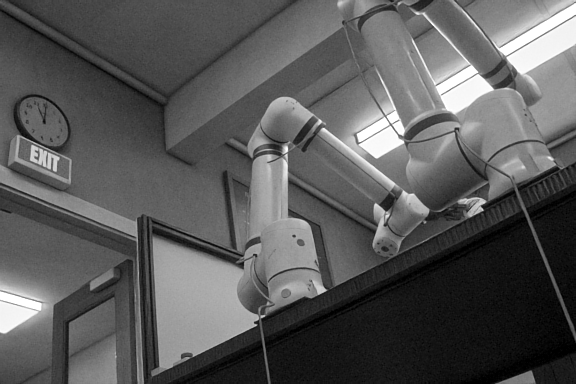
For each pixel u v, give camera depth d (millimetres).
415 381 2368
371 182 2190
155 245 2332
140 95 4146
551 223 1416
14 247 4484
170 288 2285
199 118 3974
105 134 3677
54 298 5245
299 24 3668
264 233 1858
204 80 4092
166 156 4069
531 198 1281
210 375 1831
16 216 4166
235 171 4678
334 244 5441
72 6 3542
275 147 2256
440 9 1799
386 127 4811
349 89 4530
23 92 3281
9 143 3046
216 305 2436
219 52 4037
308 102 4581
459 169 1516
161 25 3774
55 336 3791
